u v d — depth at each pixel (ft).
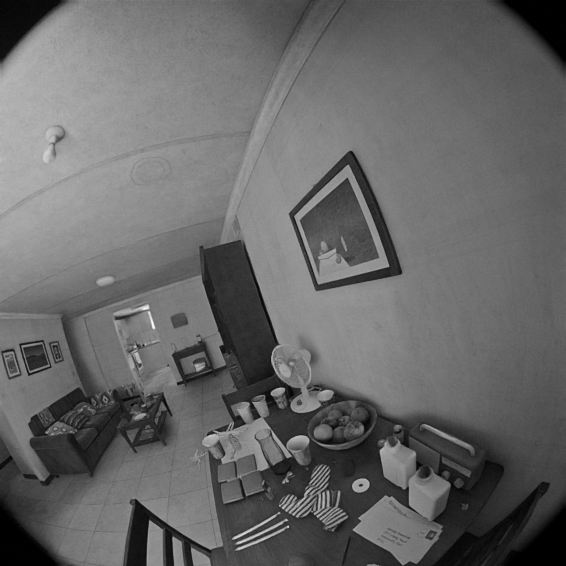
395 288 1.950
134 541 0.644
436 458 1.189
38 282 4.150
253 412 4.107
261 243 5.033
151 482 4.105
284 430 3.020
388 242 1.802
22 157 1.022
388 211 1.746
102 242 4.646
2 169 0.827
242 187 4.952
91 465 4.008
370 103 1.382
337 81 1.530
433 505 0.725
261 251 5.201
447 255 1.345
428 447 1.310
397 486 1.300
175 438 6.897
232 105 2.432
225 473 2.132
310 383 4.902
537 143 0.421
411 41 0.701
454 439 1.116
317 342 3.906
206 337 15.566
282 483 1.859
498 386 1.022
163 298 14.746
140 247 6.301
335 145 1.996
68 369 8.042
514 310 0.893
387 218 1.784
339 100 1.648
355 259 2.330
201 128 2.692
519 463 0.626
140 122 1.995
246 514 1.430
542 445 0.470
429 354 1.711
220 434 3.106
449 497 0.855
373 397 2.716
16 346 4.272
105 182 2.730
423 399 1.846
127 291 11.475
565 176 0.332
